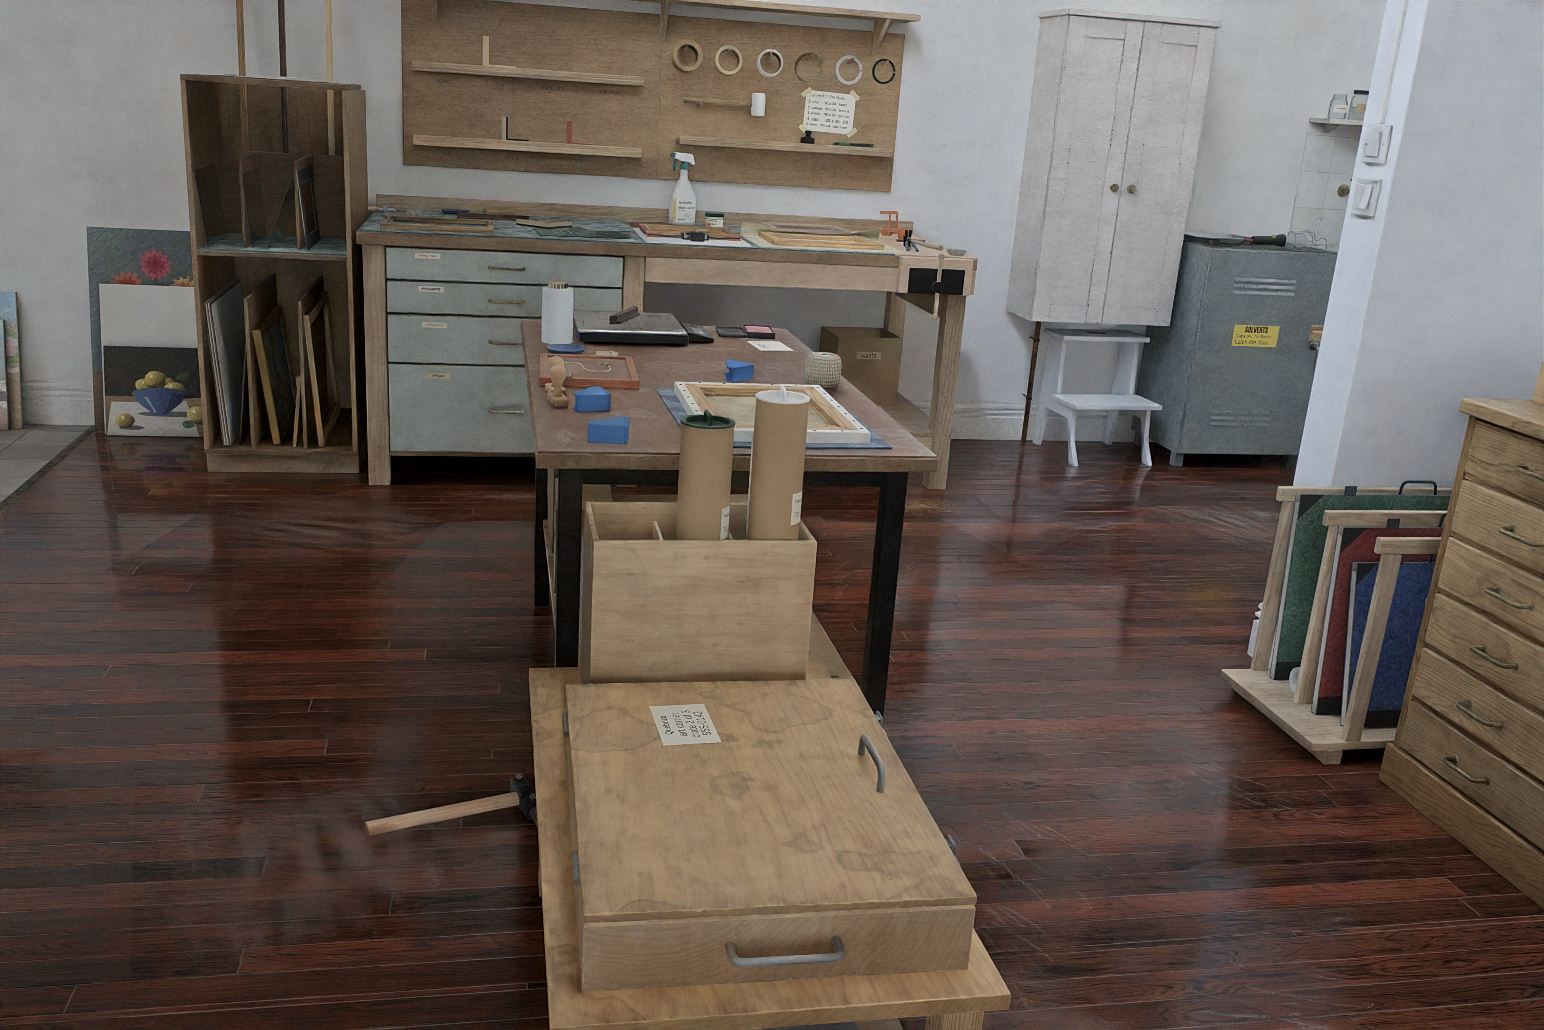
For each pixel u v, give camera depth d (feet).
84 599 11.163
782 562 6.604
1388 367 10.437
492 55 16.013
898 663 10.993
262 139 15.757
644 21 16.224
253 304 14.732
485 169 16.406
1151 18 16.482
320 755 8.880
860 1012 4.745
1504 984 7.302
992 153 17.626
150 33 15.293
